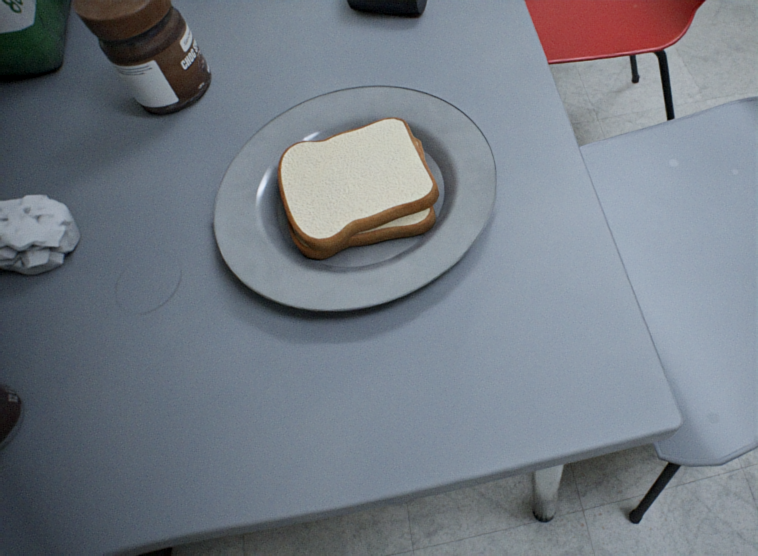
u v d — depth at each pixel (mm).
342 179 458
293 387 399
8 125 548
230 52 598
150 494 358
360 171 462
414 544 994
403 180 456
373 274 427
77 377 403
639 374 399
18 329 426
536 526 1008
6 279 451
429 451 373
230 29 621
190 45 525
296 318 427
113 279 449
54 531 349
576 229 466
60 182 507
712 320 720
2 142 536
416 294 436
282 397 395
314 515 358
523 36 599
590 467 1060
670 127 875
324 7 635
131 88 519
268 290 416
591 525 1007
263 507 355
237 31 618
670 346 700
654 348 409
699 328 713
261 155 491
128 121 548
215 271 451
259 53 595
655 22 1028
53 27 587
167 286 444
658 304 735
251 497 358
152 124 544
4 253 426
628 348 409
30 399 395
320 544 994
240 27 622
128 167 514
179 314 431
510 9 624
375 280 423
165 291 442
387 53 589
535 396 392
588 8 1077
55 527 350
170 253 461
